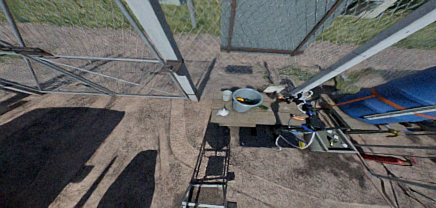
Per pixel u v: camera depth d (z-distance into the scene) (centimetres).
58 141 126.7
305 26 67.6
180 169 113.0
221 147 131.2
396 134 80.4
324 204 99.2
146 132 140.0
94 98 177.3
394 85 72.4
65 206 90.2
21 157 113.5
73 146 123.6
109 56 284.9
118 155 119.4
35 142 124.7
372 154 134.4
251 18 64.2
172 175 109.0
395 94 71.0
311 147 132.7
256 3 57.2
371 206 99.8
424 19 54.1
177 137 137.3
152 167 113.0
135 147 126.3
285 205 97.4
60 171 106.7
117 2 53.4
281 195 102.2
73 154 117.8
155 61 94.2
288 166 120.1
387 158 112.0
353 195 104.9
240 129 148.6
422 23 55.9
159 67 257.7
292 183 109.3
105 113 157.6
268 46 82.7
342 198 102.9
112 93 170.8
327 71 100.5
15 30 70.4
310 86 121.7
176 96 190.2
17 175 102.9
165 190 100.6
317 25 65.6
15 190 95.6
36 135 130.2
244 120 88.6
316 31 70.4
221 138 139.4
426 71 63.2
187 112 166.2
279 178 111.7
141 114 159.6
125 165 113.0
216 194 100.3
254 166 118.3
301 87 131.5
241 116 91.3
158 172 110.2
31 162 110.8
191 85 131.4
